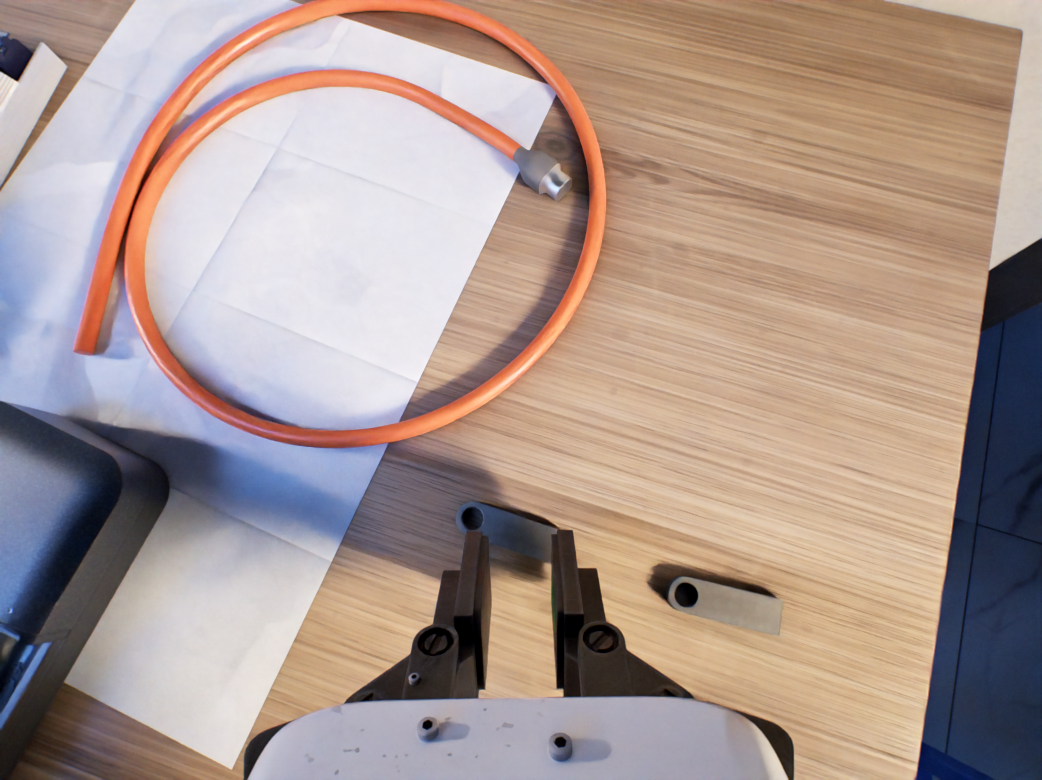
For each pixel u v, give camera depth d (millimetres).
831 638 201
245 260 244
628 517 213
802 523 211
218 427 226
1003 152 245
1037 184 338
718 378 225
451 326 234
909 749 192
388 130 257
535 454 220
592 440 221
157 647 207
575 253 240
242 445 224
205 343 235
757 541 210
